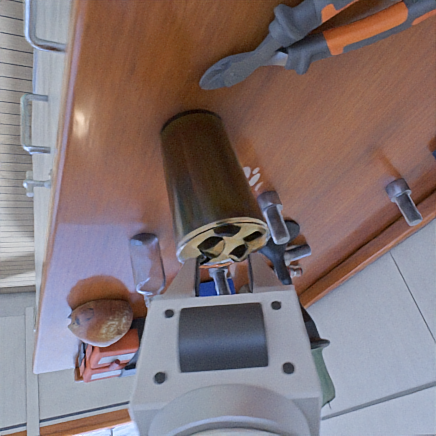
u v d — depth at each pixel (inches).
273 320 8.12
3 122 55.69
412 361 27.36
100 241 20.14
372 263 30.43
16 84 51.27
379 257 29.37
